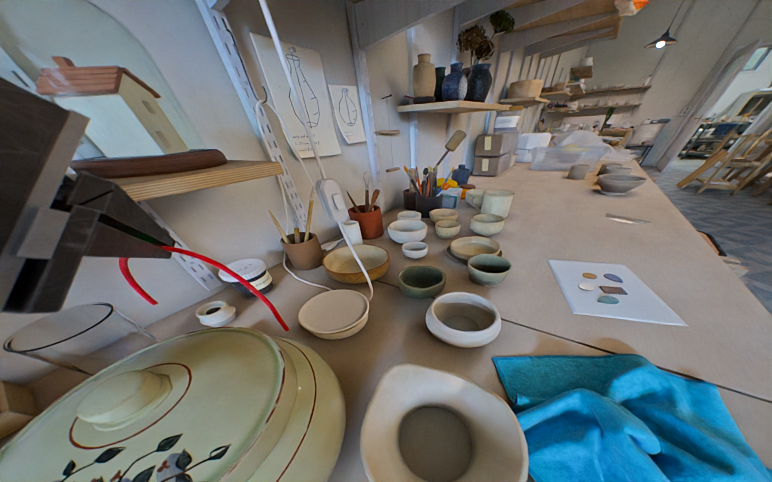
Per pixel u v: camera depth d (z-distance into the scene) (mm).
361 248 549
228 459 117
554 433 225
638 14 3776
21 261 80
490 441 204
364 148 678
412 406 248
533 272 493
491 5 743
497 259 473
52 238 83
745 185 3156
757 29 3393
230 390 139
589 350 324
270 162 287
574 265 508
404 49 665
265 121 432
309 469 146
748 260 1732
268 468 133
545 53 1818
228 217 454
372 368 315
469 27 892
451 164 1215
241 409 133
